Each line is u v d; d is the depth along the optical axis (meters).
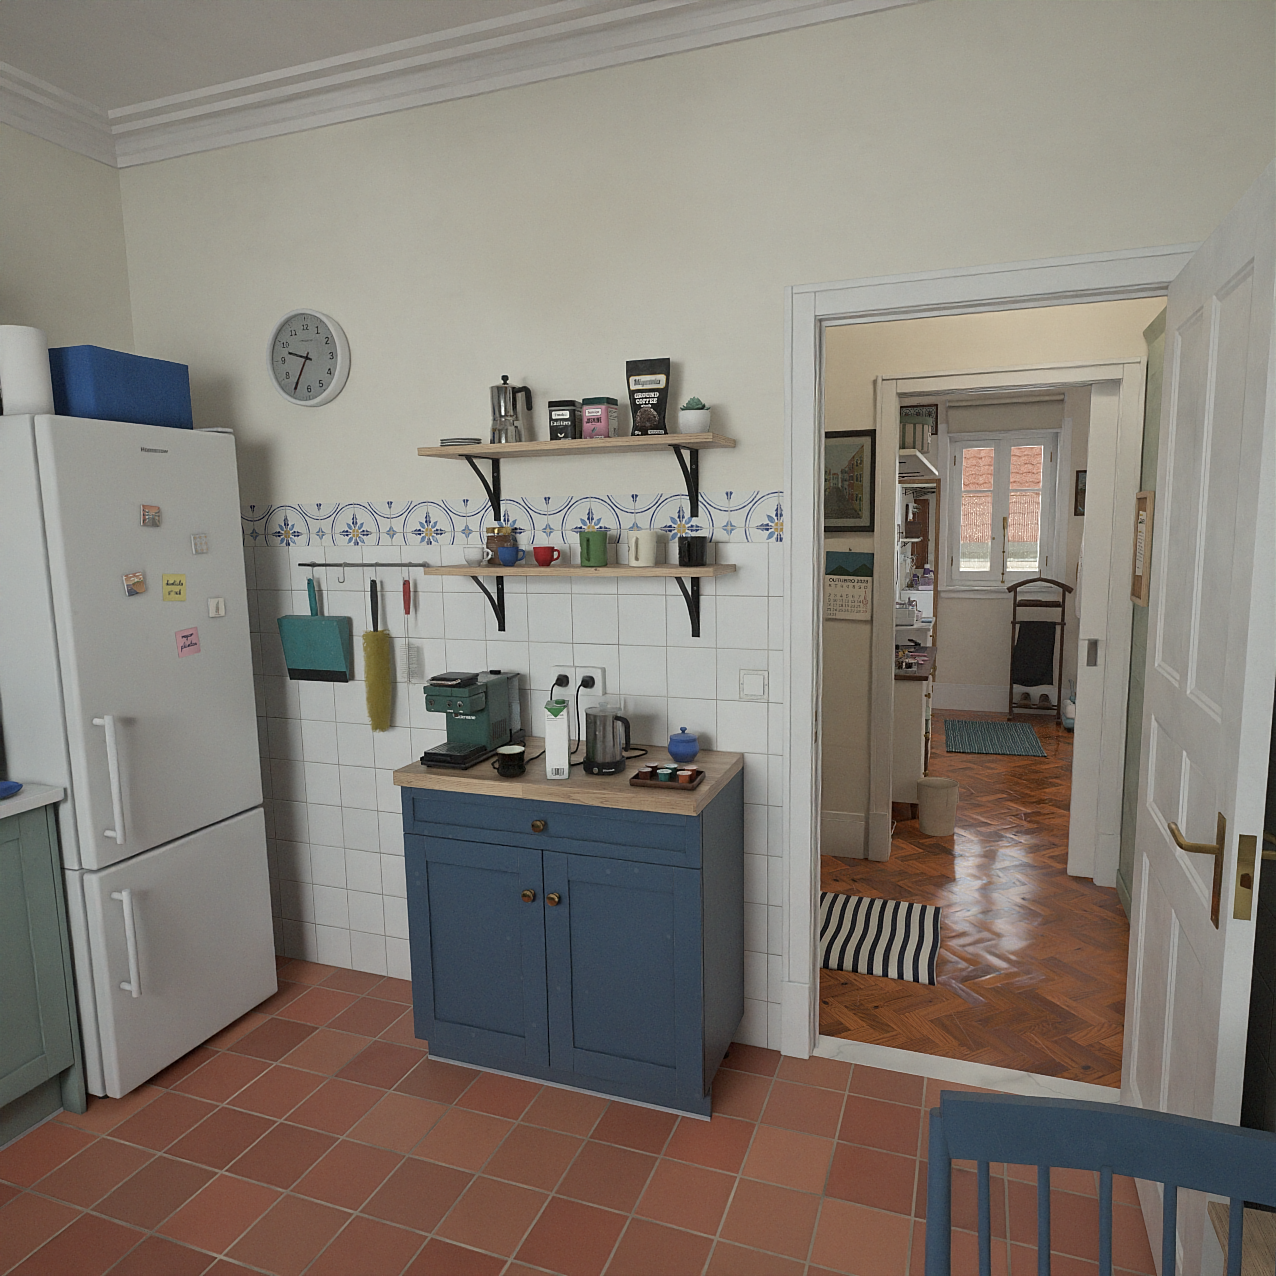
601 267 2.522
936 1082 2.487
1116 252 2.066
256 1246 1.960
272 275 2.909
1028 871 3.947
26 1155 2.259
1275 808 1.811
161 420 2.588
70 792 2.316
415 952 2.524
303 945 3.241
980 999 2.909
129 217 3.081
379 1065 2.610
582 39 2.414
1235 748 1.411
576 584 2.673
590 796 2.230
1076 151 2.088
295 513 2.995
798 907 2.556
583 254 2.535
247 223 2.916
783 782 2.513
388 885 3.070
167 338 3.094
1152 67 2.015
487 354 2.681
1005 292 2.164
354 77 2.608
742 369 2.423
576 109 2.487
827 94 2.258
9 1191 2.136
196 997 2.637
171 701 2.523
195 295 3.028
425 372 2.762
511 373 2.662
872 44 2.207
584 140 2.491
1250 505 1.375
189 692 2.580
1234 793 1.408
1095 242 2.099
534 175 2.555
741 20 2.280
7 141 2.721
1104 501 3.638
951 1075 2.515
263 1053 2.679
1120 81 2.040
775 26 2.265
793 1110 2.379
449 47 2.486
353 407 2.869
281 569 3.049
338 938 3.180
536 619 2.735
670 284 2.461
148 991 2.481
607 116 2.459
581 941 2.339
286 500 3.010
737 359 2.424
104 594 2.319
